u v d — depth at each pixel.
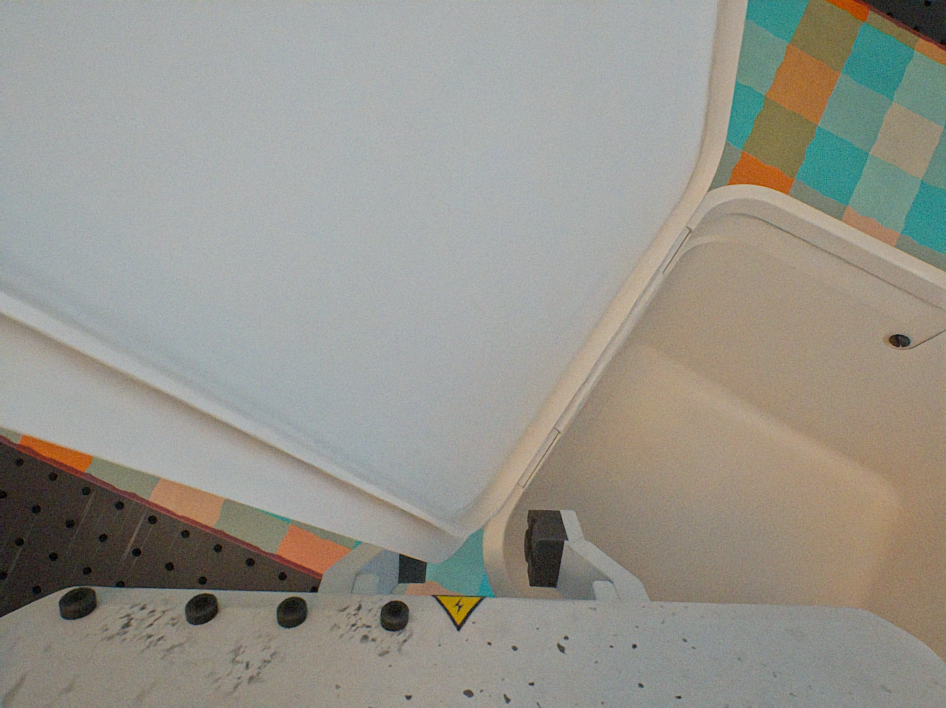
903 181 0.429
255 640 0.104
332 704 0.094
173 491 0.381
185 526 0.381
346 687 0.097
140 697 0.092
